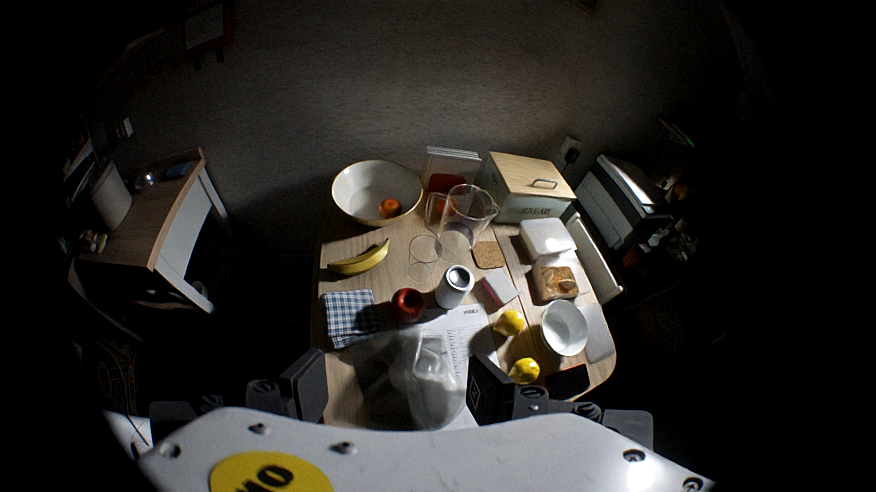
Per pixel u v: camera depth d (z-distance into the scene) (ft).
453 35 1.560
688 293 5.841
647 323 4.704
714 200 4.936
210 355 2.601
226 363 2.655
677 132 2.198
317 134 2.073
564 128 2.519
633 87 1.991
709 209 5.264
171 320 2.265
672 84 1.826
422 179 2.480
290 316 3.228
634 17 1.171
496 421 0.231
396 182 2.373
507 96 2.119
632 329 4.537
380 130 2.216
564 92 2.106
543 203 2.292
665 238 2.301
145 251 0.932
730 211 5.067
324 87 1.717
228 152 1.859
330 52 1.476
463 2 1.311
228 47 1.050
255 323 2.993
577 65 1.823
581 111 2.322
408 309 1.484
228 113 1.541
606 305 4.921
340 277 1.756
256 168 2.145
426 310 1.724
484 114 2.267
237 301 2.757
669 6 0.782
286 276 3.228
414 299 1.550
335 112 1.943
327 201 2.210
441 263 2.014
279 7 0.988
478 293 1.893
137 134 0.989
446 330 1.650
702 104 1.993
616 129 2.578
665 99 2.077
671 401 3.015
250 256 3.100
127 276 0.940
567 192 2.305
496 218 2.396
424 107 2.106
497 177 2.318
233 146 1.833
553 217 2.523
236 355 2.824
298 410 0.200
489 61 1.794
